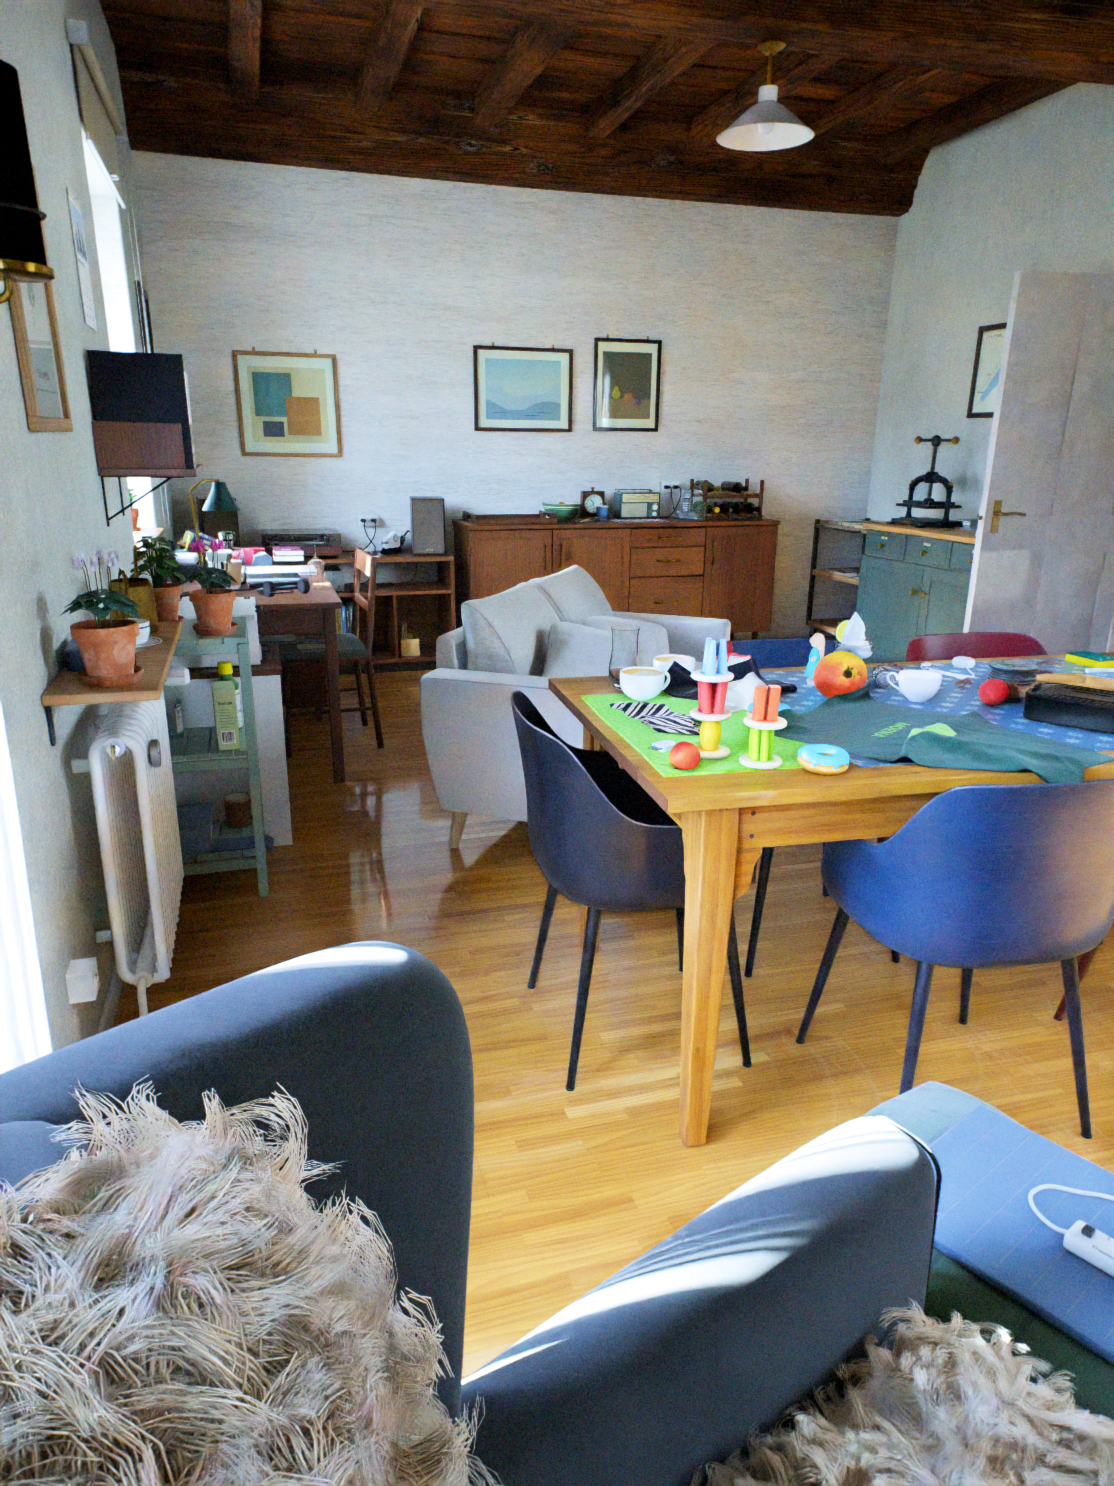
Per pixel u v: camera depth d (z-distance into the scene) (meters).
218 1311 0.340
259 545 5.902
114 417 2.924
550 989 2.542
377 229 5.610
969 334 5.931
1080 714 2.126
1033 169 5.401
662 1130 2.033
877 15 3.527
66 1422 0.274
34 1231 0.360
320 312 5.644
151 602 2.518
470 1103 0.715
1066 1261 1.200
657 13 3.359
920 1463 0.905
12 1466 0.273
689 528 6.151
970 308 5.910
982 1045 2.337
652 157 5.779
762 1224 0.943
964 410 6.012
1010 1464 0.884
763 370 6.499
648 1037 2.344
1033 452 4.699
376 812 3.723
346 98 5.204
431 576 6.250
